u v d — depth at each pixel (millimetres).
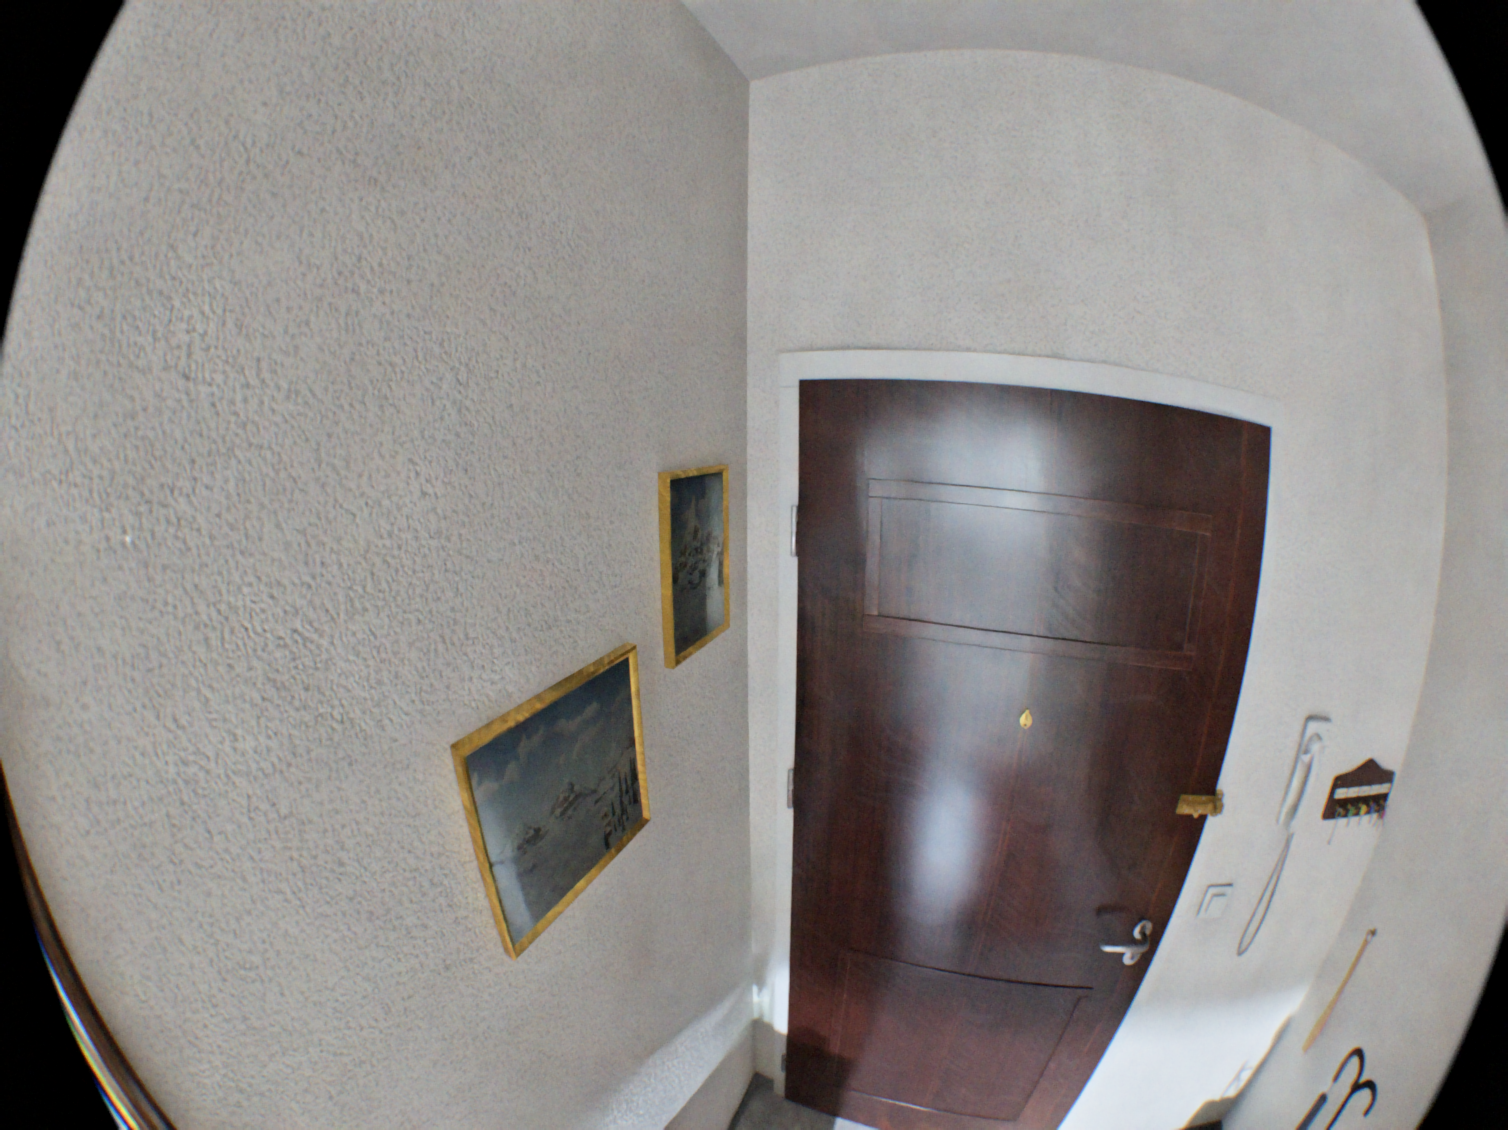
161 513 163
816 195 965
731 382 1034
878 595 1027
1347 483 547
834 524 1044
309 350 286
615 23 553
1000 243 836
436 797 448
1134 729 839
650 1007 860
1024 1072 1044
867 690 1072
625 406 726
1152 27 483
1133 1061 916
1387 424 450
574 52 500
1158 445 748
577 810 656
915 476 960
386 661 394
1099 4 502
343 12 199
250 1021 176
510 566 549
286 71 173
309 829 297
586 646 686
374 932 349
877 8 696
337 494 335
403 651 414
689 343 872
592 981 694
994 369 876
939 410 920
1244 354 647
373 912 353
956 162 836
